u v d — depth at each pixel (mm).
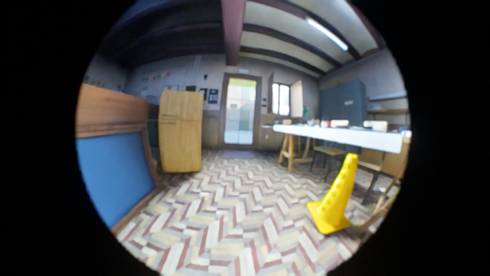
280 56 1889
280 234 337
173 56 1864
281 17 885
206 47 1683
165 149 843
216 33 1396
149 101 1631
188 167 1000
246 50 1840
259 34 1400
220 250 236
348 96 1207
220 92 2166
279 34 1206
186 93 918
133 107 418
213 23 1026
